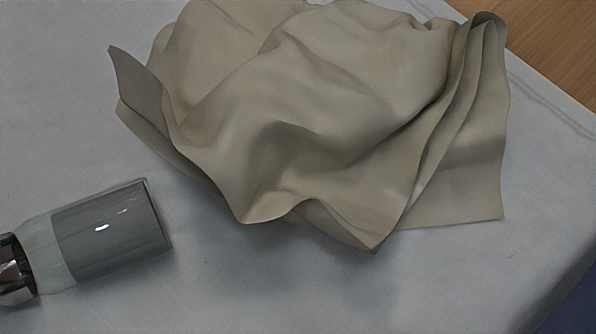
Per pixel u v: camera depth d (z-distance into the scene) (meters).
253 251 0.405
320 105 0.374
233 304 0.395
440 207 0.407
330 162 0.394
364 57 0.398
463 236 0.404
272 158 0.368
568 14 0.452
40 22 0.460
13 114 0.438
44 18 0.460
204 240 0.408
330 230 0.365
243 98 0.360
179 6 0.461
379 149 0.402
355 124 0.376
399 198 0.397
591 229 0.404
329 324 0.390
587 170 0.413
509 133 0.425
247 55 0.427
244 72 0.370
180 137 0.361
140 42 0.452
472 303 0.387
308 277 0.399
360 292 0.395
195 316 0.393
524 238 0.399
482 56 0.415
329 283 0.398
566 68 0.439
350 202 0.391
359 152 0.388
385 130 0.383
